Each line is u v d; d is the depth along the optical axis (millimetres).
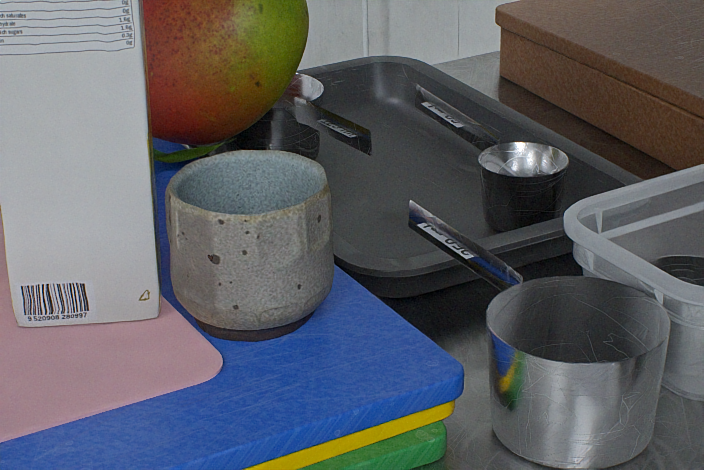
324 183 720
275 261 703
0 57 683
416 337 732
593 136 1047
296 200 757
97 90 693
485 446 714
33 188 710
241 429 664
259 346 727
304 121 963
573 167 941
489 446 714
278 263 704
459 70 1167
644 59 1028
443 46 1958
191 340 729
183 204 703
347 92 1092
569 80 1076
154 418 672
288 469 675
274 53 887
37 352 721
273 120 968
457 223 925
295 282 712
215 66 879
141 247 729
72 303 737
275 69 893
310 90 1016
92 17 679
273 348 725
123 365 710
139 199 719
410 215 792
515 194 887
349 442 687
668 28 1085
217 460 648
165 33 882
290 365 711
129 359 714
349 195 963
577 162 938
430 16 1969
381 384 695
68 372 705
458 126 946
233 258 700
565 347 751
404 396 688
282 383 697
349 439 686
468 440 718
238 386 695
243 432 661
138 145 707
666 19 1103
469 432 725
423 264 814
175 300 769
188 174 739
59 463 643
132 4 679
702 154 966
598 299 738
